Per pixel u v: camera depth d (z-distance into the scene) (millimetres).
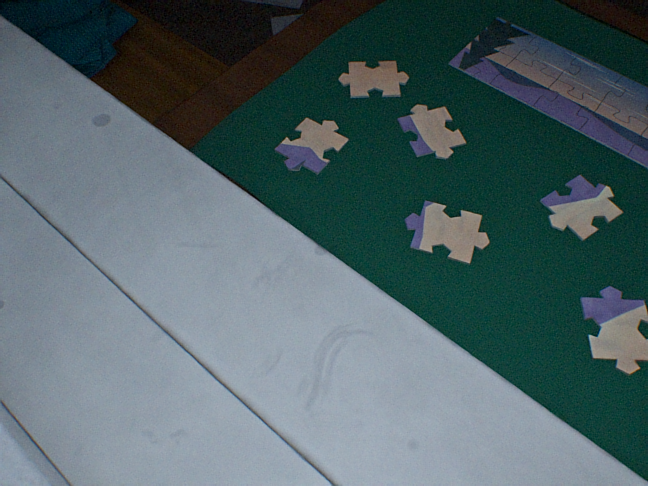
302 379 293
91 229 348
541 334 387
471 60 536
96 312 317
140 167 374
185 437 279
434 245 426
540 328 390
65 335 310
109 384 294
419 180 463
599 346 379
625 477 263
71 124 397
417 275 415
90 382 295
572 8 580
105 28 801
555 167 467
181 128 504
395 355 299
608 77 519
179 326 311
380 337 305
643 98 504
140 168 373
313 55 548
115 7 895
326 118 503
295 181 465
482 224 438
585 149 477
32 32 760
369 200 453
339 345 303
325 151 481
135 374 297
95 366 300
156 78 807
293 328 309
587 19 570
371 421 281
